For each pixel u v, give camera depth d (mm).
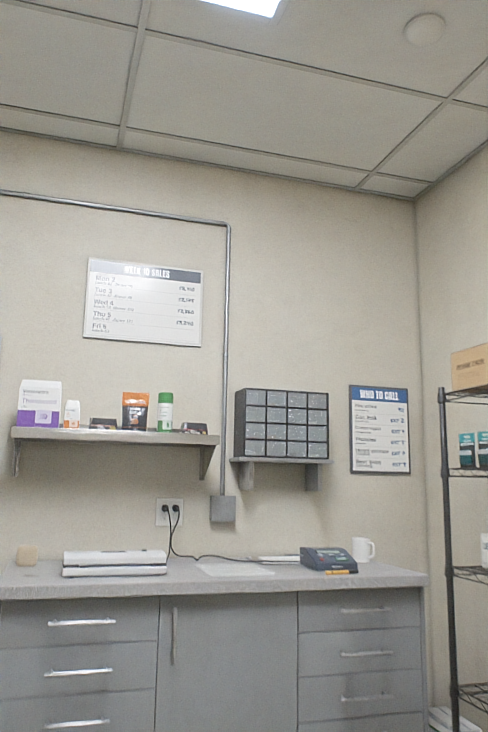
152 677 1935
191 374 2743
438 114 2517
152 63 2244
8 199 2643
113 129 2672
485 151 2732
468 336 2752
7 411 2490
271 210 3009
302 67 2239
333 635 2130
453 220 2926
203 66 2255
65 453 2527
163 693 1937
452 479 2787
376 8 1964
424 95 2385
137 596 1965
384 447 2943
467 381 2195
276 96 2421
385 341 3066
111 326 2661
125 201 2797
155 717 1918
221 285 2861
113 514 2539
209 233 2890
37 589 1848
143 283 2738
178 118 2581
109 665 1905
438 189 3067
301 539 2756
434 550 2879
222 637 2020
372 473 2916
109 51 2186
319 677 2090
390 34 2076
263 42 2125
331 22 2027
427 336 3065
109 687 1894
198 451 2690
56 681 1855
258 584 2046
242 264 2912
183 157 2891
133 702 1907
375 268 3125
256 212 2983
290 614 2099
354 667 2132
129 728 1890
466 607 2629
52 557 2442
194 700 1960
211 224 2901
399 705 2155
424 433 3028
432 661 2831
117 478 2570
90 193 2755
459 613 2671
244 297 2884
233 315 2852
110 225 2756
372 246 3143
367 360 3017
